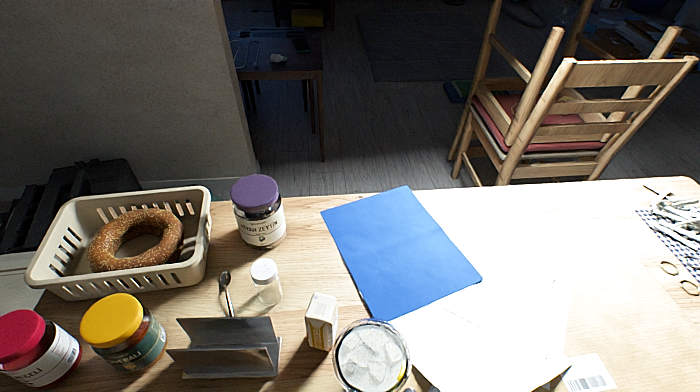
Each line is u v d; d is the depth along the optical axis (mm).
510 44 3284
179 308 598
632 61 1050
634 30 3389
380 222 743
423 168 2018
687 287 656
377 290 627
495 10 1418
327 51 3061
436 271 655
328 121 2319
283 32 1963
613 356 560
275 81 2668
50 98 1416
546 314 604
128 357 482
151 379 520
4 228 1459
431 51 3115
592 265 679
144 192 674
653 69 1073
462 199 799
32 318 466
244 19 3520
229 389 514
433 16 3726
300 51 1739
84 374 522
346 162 2035
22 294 892
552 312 606
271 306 605
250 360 495
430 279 643
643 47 3212
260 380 523
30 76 1347
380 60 2961
